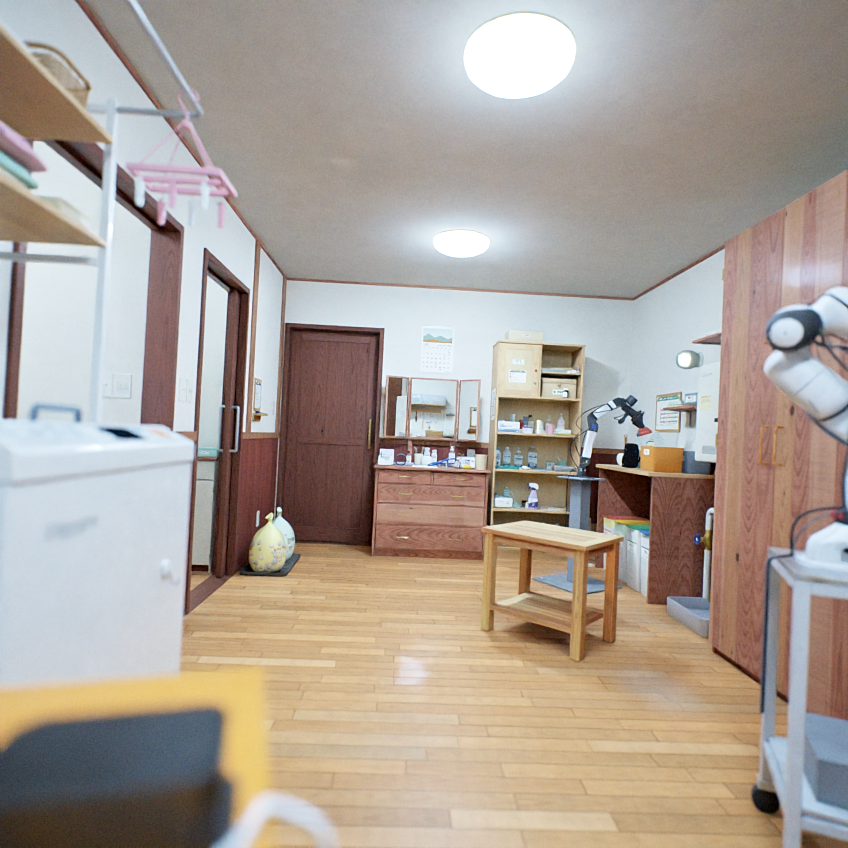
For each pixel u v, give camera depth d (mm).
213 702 346
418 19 1835
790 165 2650
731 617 2645
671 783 1707
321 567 4173
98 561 862
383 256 4316
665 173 2787
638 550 3923
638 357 5014
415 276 4820
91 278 2730
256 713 440
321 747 1808
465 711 2091
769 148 2511
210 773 275
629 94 2173
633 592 3898
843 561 1354
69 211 1307
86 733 305
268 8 1819
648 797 1633
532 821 1506
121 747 293
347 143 2647
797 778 1268
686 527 3651
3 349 1553
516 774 1714
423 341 5090
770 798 1583
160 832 264
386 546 4633
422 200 3250
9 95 1243
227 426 3751
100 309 1434
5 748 288
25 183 1197
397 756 1778
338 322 5073
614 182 2910
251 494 4216
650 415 4713
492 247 3992
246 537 4136
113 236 2737
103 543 874
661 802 1613
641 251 3924
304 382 5159
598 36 1871
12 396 1577
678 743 1939
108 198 1438
